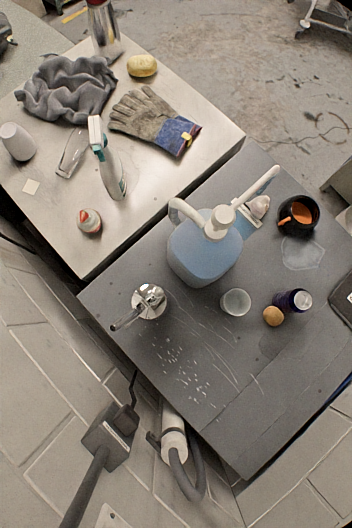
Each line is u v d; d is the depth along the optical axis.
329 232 0.766
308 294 0.620
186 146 0.809
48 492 0.274
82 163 0.801
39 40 0.982
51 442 0.356
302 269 0.749
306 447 0.715
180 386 0.700
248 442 0.676
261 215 0.731
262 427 0.682
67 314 0.859
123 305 0.734
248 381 0.701
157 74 0.854
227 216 0.400
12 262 0.782
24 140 0.741
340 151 1.880
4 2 1.046
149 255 0.756
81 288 1.354
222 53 2.020
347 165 1.487
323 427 0.730
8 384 0.371
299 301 0.617
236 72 1.988
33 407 0.379
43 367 0.493
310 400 0.692
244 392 0.697
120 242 0.762
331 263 0.752
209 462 0.851
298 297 0.618
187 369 0.707
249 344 0.717
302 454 0.704
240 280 0.744
